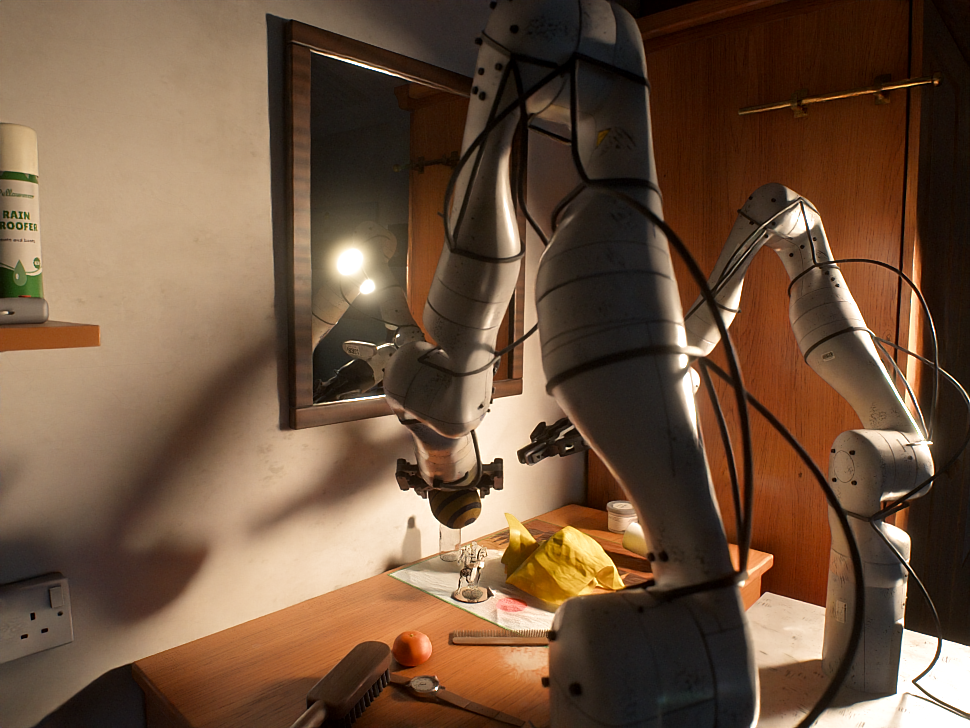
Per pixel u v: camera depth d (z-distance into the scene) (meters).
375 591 1.106
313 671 0.864
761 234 1.001
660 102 1.431
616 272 0.395
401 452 1.226
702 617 0.352
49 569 0.818
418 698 0.807
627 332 0.382
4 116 0.749
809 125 1.226
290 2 0.999
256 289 0.997
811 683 0.843
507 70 0.446
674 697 0.326
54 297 0.803
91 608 0.857
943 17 1.205
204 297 0.940
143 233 0.873
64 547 0.829
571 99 0.423
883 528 0.795
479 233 0.526
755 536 1.355
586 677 0.332
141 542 0.899
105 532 0.864
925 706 0.786
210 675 0.849
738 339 1.352
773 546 1.330
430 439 0.691
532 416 1.495
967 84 1.447
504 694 0.817
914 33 1.096
